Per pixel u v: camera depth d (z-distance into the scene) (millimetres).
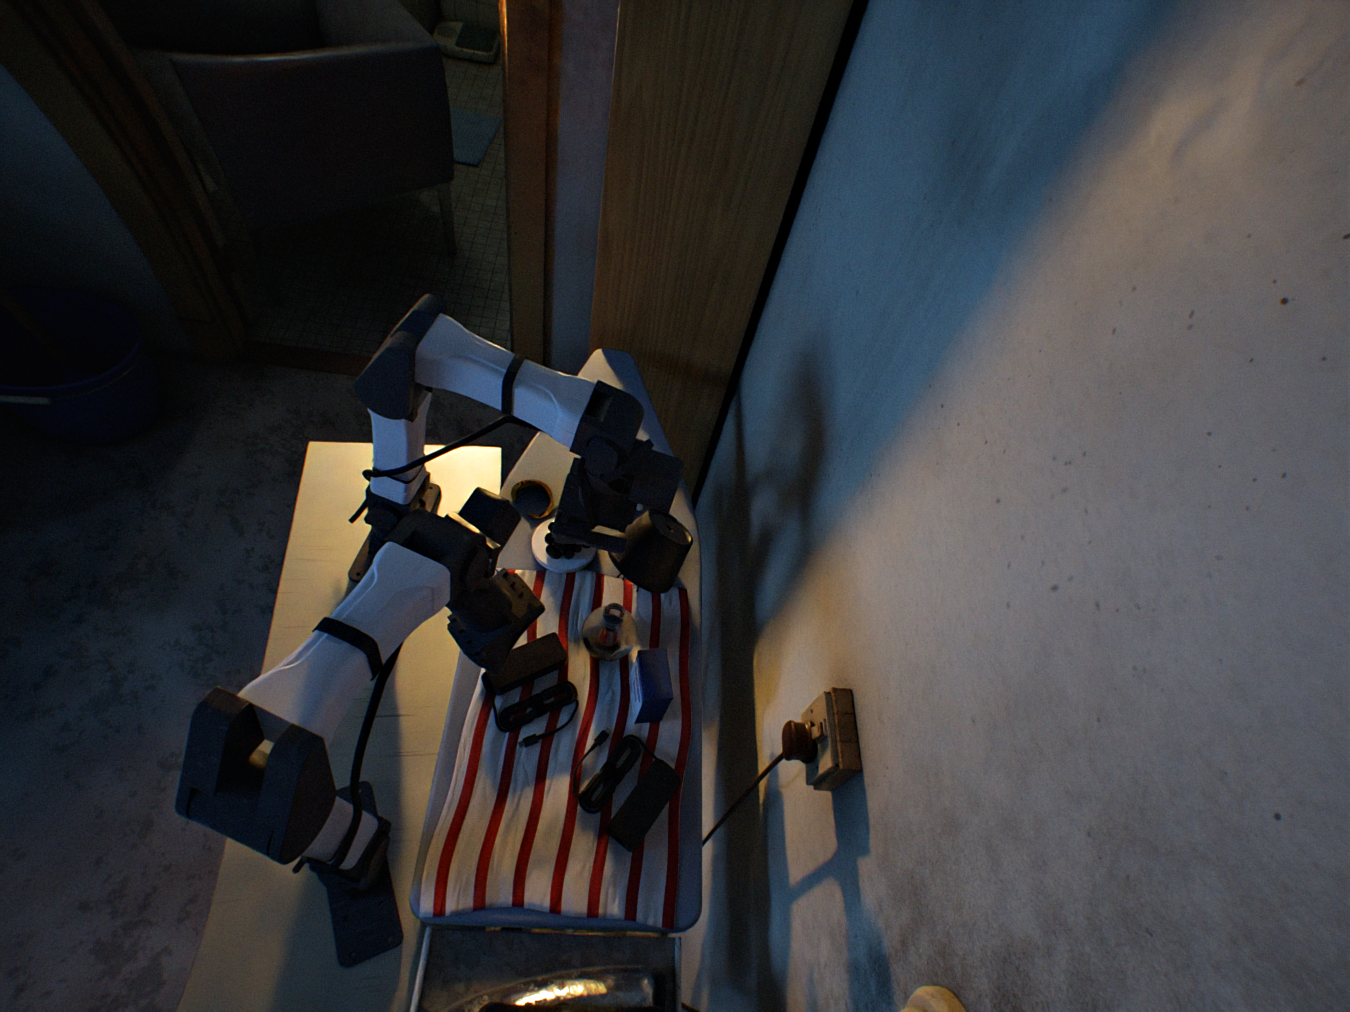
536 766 925
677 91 1014
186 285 1994
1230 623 322
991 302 551
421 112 2210
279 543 1952
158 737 1644
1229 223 350
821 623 839
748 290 1294
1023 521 481
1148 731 359
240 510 1984
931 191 679
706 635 1539
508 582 832
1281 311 319
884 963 603
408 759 946
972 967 482
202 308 2060
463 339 754
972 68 624
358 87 2050
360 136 2151
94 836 1531
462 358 744
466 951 816
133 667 1715
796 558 961
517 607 809
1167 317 377
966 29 645
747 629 1186
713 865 1250
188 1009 780
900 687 628
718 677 1372
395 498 976
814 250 1048
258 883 843
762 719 1042
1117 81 441
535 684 982
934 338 639
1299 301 313
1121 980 363
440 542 656
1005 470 508
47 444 1990
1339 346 296
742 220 1180
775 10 929
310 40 2363
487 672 957
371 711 624
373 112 2123
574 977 788
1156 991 345
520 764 923
